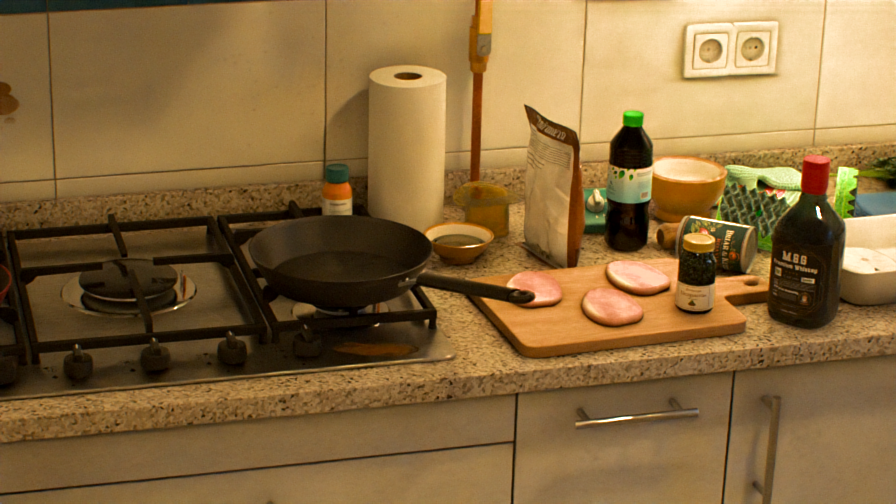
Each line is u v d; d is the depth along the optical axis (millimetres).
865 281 2686
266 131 2947
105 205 2903
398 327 2598
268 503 2507
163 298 2661
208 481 2478
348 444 2513
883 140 3243
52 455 2407
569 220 2780
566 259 2799
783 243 2611
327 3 2901
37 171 2873
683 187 2950
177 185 2940
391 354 2518
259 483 2499
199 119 2912
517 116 3049
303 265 2660
